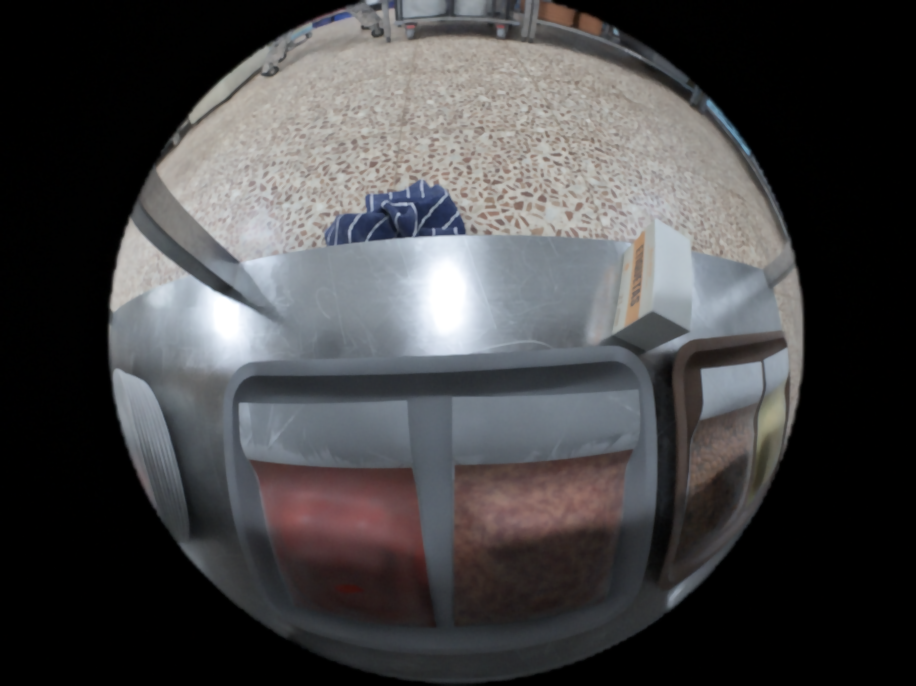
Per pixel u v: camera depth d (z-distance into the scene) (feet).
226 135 2.110
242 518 0.653
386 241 0.995
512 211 1.663
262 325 0.907
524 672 0.522
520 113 1.990
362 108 2.016
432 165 1.768
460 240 0.998
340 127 1.933
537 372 0.828
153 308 0.927
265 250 1.590
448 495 0.768
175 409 0.802
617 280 0.970
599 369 0.841
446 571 0.696
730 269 1.022
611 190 1.758
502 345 0.899
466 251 0.986
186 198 1.820
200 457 0.759
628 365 0.812
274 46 1.877
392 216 1.437
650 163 1.904
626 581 0.624
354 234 1.348
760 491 0.660
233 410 0.758
